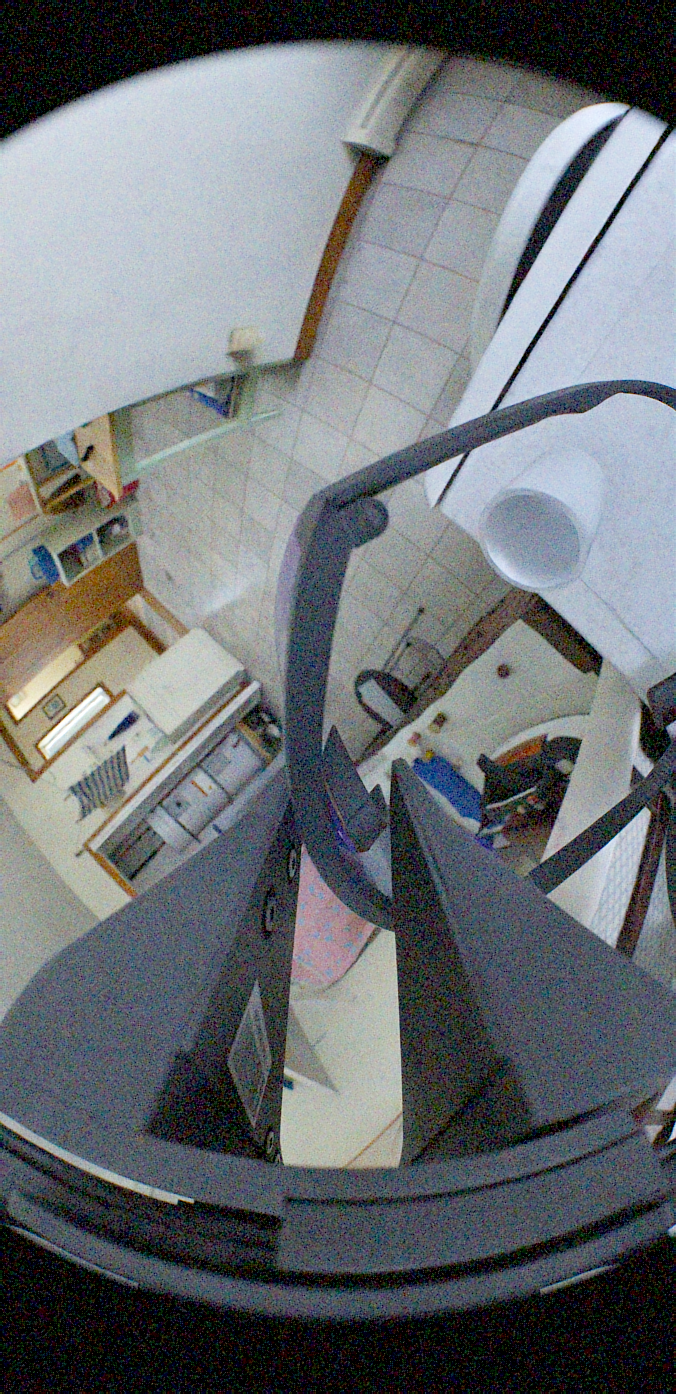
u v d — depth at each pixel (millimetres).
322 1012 1340
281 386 1346
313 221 616
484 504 305
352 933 1634
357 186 526
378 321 953
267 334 957
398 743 1108
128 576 3465
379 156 417
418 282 783
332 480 1566
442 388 1030
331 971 1516
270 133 235
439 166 399
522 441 247
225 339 863
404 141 337
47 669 5121
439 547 1487
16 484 1859
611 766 307
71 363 566
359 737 3002
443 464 301
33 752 3856
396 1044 854
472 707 817
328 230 677
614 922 267
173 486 2289
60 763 2852
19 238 187
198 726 3377
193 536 2554
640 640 285
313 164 393
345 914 1674
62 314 438
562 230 107
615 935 261
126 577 3449
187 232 453
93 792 2100
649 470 198
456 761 958
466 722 863
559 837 288
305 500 1736
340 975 1497
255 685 3493
